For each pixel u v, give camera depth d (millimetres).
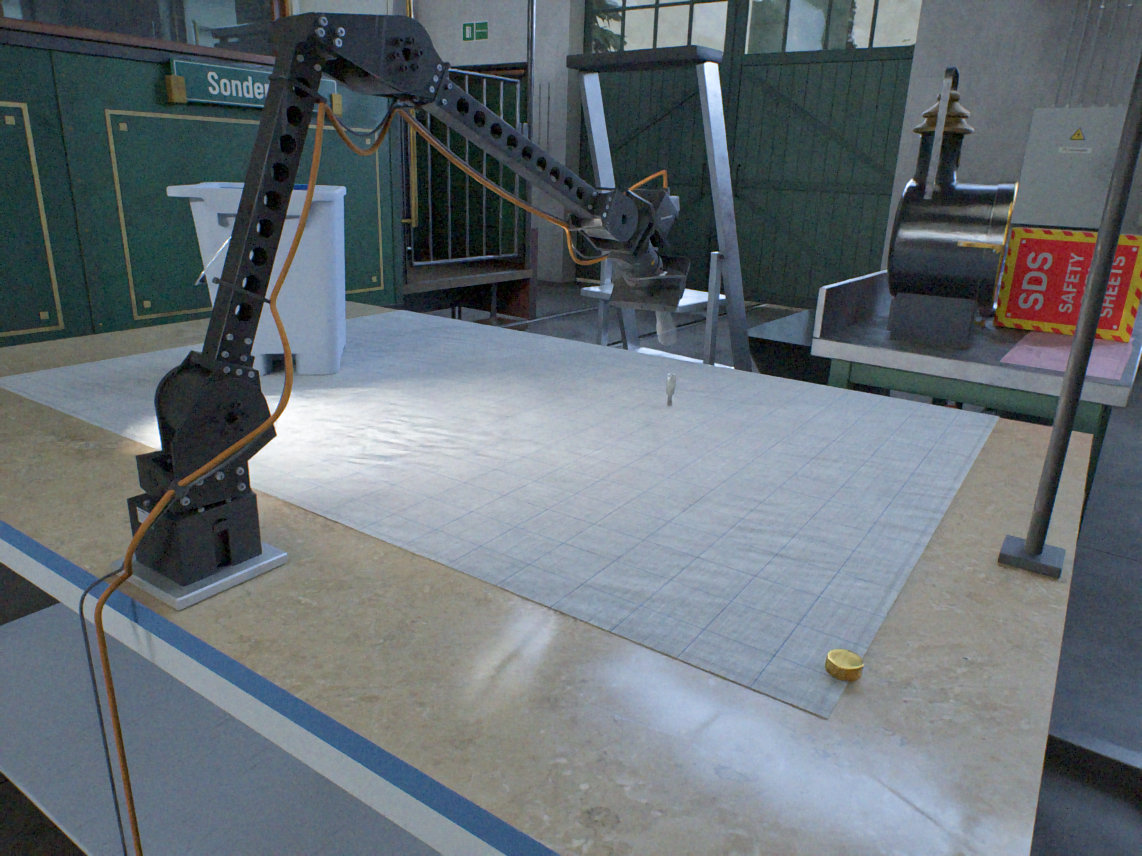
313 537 860
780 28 18108
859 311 2101
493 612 730
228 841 1194
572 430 1238
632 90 7972
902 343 1869
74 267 2308
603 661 664
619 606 746
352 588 761
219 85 2504
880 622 736
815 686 640
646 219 1123
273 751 1378
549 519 923
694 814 510
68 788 1281
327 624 701
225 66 2507
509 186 3973
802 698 625
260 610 719
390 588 764
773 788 534
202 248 1380
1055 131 5558
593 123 2147
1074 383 800
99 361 1532
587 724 588
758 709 612
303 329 1458
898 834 500
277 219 744
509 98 3848
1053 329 2047
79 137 2242
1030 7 5634
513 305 4169
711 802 520
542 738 572
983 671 670
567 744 567
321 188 1638
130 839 1191
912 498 1025
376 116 3040
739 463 1125
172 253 2527
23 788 1279
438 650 670
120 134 2331
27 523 867
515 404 1360
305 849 1186
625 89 8017
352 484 1001
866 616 745
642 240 1133
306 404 1316
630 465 1101
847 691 637
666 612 739
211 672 698
